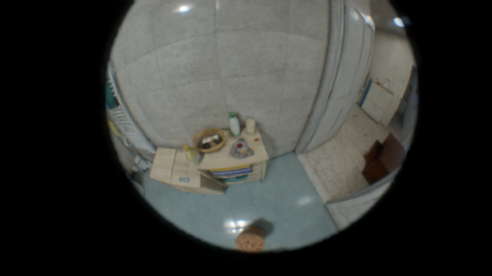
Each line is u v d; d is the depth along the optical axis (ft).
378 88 4.677
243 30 1.412
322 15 1.543
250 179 2.907
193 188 1.567
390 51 2.888
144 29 0.639
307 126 3.328
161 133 1.780
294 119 2.958
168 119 1.697
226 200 2.200
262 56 1.733
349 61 2.060
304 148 4.084
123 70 0.623
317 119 2.971
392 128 3.484
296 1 1.302
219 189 2.251
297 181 2.995
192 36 1.182
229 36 1.395
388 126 3.943
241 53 1.599
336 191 2.063
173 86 1.440
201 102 1.802
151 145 1.635
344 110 3.502
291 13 1.427
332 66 2.064
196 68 1.467
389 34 2.326
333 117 3.318
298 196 2.375
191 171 1.597
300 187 2.724
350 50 1.813
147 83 1.139
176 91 1.505
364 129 4.742
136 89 1.020
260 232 0.939
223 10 1.135
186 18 0.981
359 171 2.386
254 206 2.109
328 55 2.072
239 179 2.802
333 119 3.427
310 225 1.041
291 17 1.470
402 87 2.202
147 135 1.602
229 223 1.295
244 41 1.510
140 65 0.903
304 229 0.941
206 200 1.974
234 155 1.695
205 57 1.436
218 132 2.088
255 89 2.032
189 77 1.491
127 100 0.919
